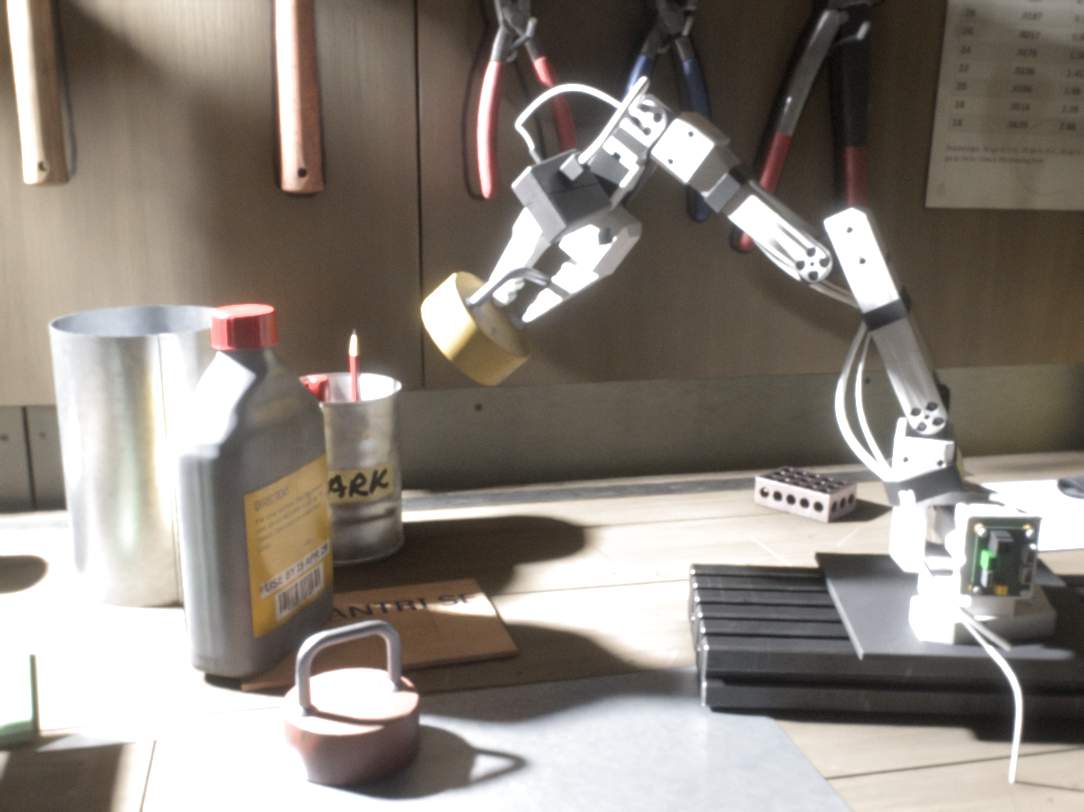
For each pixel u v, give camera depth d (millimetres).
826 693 703
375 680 677
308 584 775
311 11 951
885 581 784
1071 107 1149
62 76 949
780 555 961
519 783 633
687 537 998
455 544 976
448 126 1025
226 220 1004
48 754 658
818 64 1060
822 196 1117
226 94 979
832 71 1088
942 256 1160
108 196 979
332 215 1022
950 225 1154
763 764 654
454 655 768
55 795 619
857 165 1086
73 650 781
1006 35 1116
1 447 1043
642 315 1107
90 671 753
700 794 624
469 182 1041
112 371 804
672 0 1037
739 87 1073
